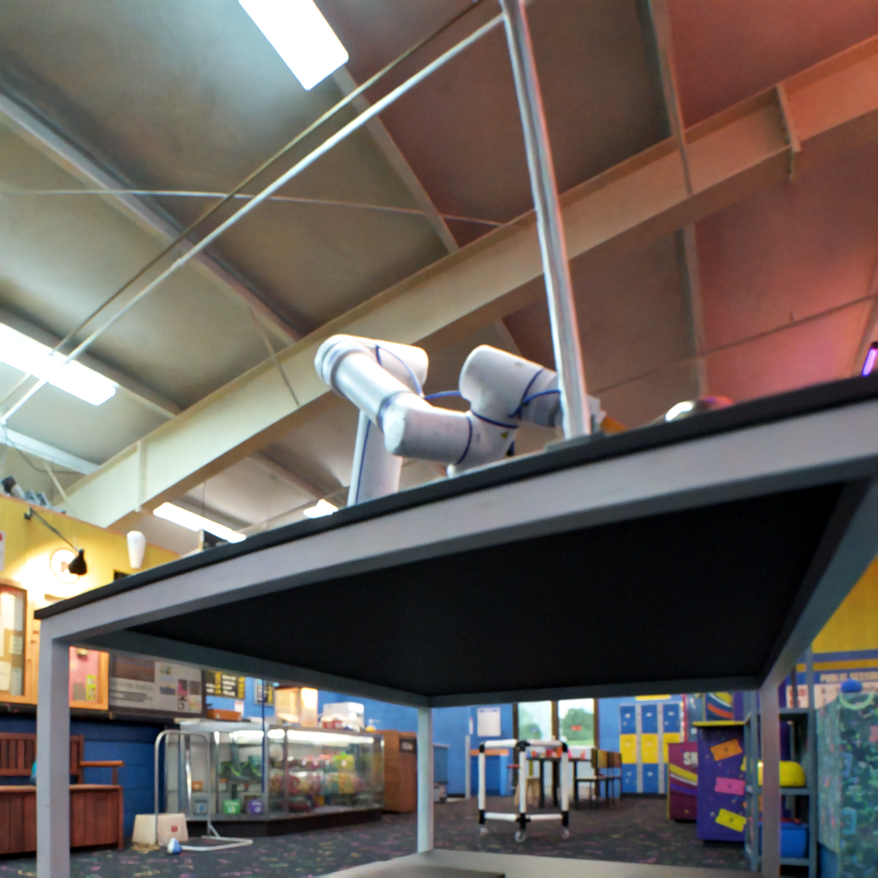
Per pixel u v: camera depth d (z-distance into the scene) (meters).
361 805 6.695
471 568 0.886
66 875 1.210
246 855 4.071
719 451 0.471
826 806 2.468
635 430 0.510
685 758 5.839
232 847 4.492
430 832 2.527
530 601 1.050
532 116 0.583
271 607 1.143
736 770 3.834
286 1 2.197
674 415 0.869
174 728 5.150
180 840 4.853
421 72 2.420
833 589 0.728
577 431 0.575
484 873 1.206
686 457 0.489
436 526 0.660
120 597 1.042
